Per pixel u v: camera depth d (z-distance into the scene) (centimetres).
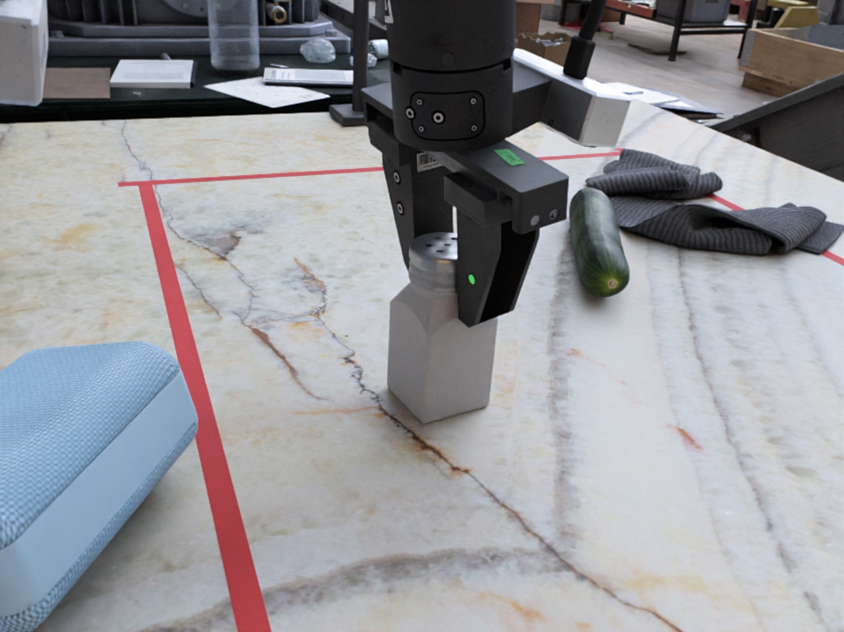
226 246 66.5
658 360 54.1
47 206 71.9
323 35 295.9
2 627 29.5
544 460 44.0
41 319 54.5
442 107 37.1
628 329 57.6
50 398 34.4
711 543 39.1
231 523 38.5
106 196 74.8
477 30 35.3
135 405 35.4
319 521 38.9
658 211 76.9
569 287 63.2
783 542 39.5
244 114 241.5
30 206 71.7
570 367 52.7
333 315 57.1
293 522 38.8
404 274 63.7
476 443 45.0
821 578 37.6
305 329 55.2
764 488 43.0
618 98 39.1
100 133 91.7
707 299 62.6
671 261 68.7
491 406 48.2
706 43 621.3
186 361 50.8
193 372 49.7
